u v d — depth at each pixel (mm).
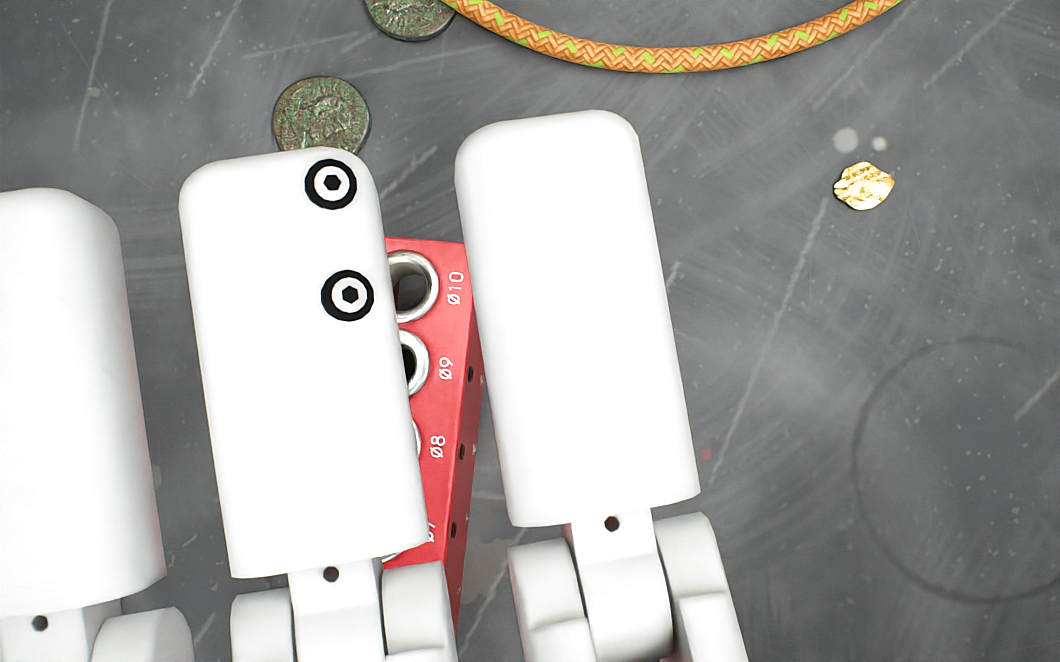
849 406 214
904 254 218
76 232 62
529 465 63
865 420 213
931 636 207
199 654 213
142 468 66
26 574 59
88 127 230
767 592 209
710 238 220
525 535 213
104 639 62
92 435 61
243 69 230
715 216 221
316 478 61
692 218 221
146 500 66
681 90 225
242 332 61
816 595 209
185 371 221
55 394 60
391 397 63
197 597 215
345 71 229
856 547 210
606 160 65
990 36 223
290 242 62
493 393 66
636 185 66
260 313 61
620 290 64
